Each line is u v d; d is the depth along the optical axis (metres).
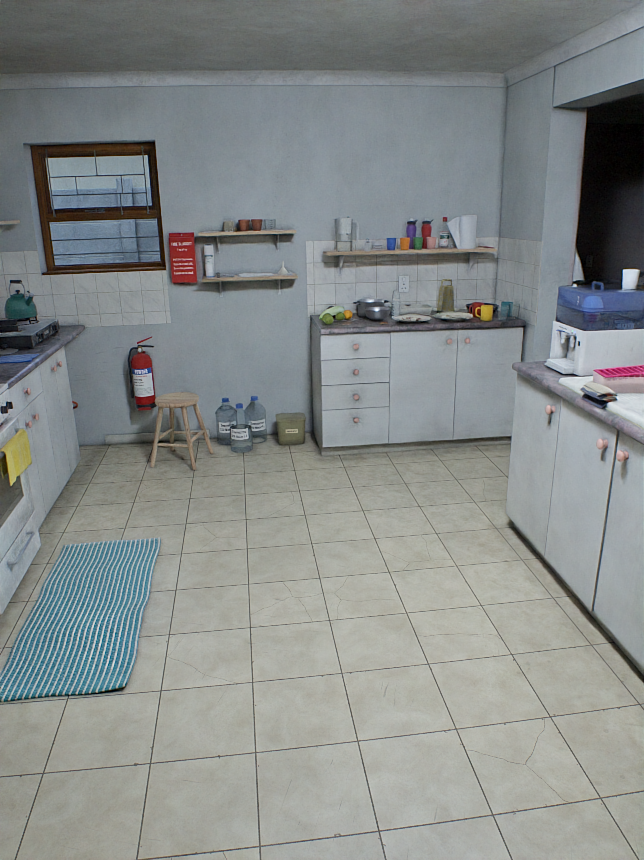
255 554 3.196
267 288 4.559
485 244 4.653
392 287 4.669
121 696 2.257
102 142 4.214
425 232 4.486
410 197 4.482
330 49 3.550
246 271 4.503
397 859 1.656
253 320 4.618
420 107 4.299
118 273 4.397
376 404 4.331
